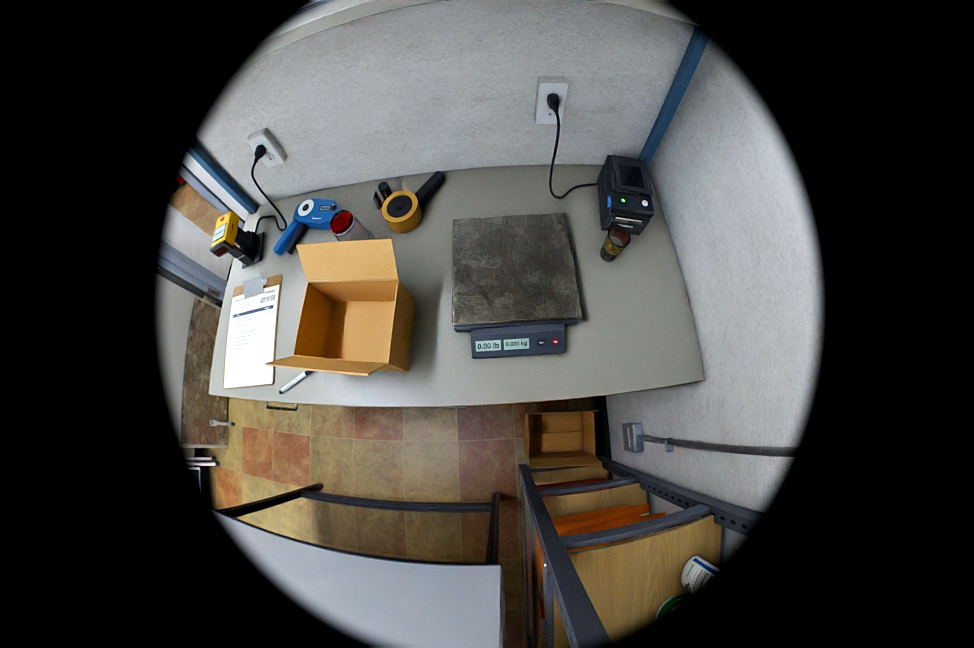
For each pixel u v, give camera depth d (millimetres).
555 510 857
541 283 661
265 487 1336
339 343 675
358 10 229
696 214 625
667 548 459
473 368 648
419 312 696
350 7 223
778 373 386
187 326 1237
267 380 649
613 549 472
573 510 853
